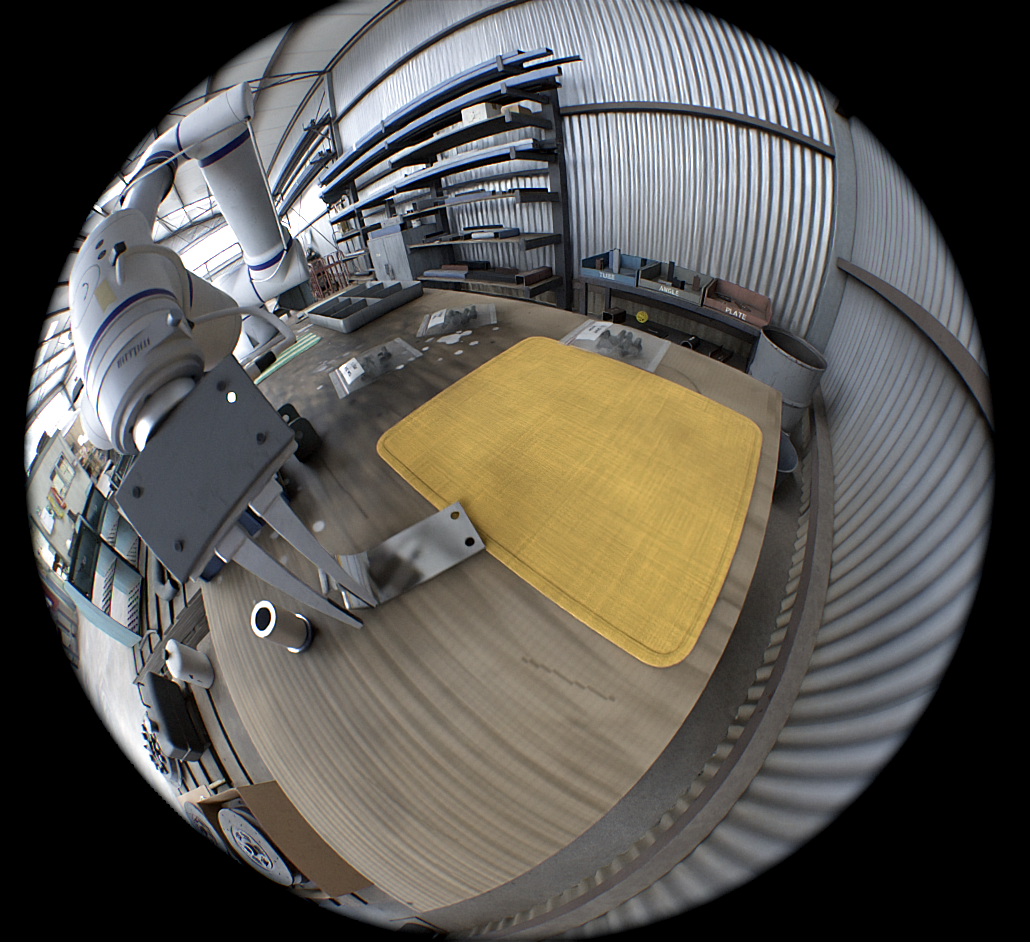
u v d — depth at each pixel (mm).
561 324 479
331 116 1938
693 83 489
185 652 430
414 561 220
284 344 161
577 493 250
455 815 91
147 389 72
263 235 439
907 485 266
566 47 613
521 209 2164
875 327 493
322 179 2494
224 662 150
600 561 207
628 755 114
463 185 2107
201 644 565
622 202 1602
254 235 416
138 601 574
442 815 91
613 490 247
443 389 380
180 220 3515
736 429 277
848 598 381
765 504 215
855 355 697
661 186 1324
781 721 319
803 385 842
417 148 1541
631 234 1756
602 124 1163
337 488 285
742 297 1392
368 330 584
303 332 708
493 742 132
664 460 262
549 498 249
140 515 73
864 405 605
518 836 78
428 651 177
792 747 219
